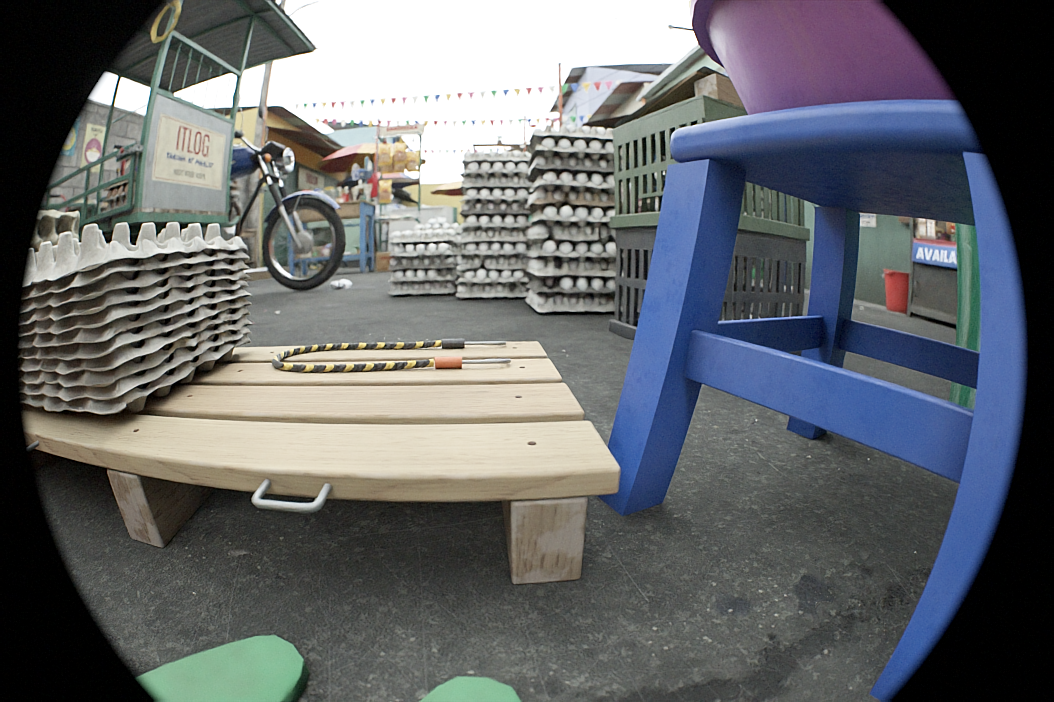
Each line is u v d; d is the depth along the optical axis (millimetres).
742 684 164
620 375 749
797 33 176
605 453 270
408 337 1059
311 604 227
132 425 264
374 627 217
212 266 410
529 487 248
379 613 230
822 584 226
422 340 1024
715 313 313
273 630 197
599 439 291
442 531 323
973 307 409
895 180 201
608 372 767
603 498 368
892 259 2290
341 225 2409
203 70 2189
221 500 325
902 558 223
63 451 212
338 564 271
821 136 185
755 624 207
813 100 197
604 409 590
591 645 210
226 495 335
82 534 211
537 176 1395
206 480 230
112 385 255
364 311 1520
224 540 271
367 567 272
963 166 122
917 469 346
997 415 101
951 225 1464
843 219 366
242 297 493
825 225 390
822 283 413
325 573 259
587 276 1427
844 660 156
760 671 170
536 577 263
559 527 256
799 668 163
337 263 2460
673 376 314
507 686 170
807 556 260
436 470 247
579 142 1297
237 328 472
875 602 191
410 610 236
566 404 358
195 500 301
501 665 197
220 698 125
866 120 154
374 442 280
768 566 259
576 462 259
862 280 2651
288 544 284
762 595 231
